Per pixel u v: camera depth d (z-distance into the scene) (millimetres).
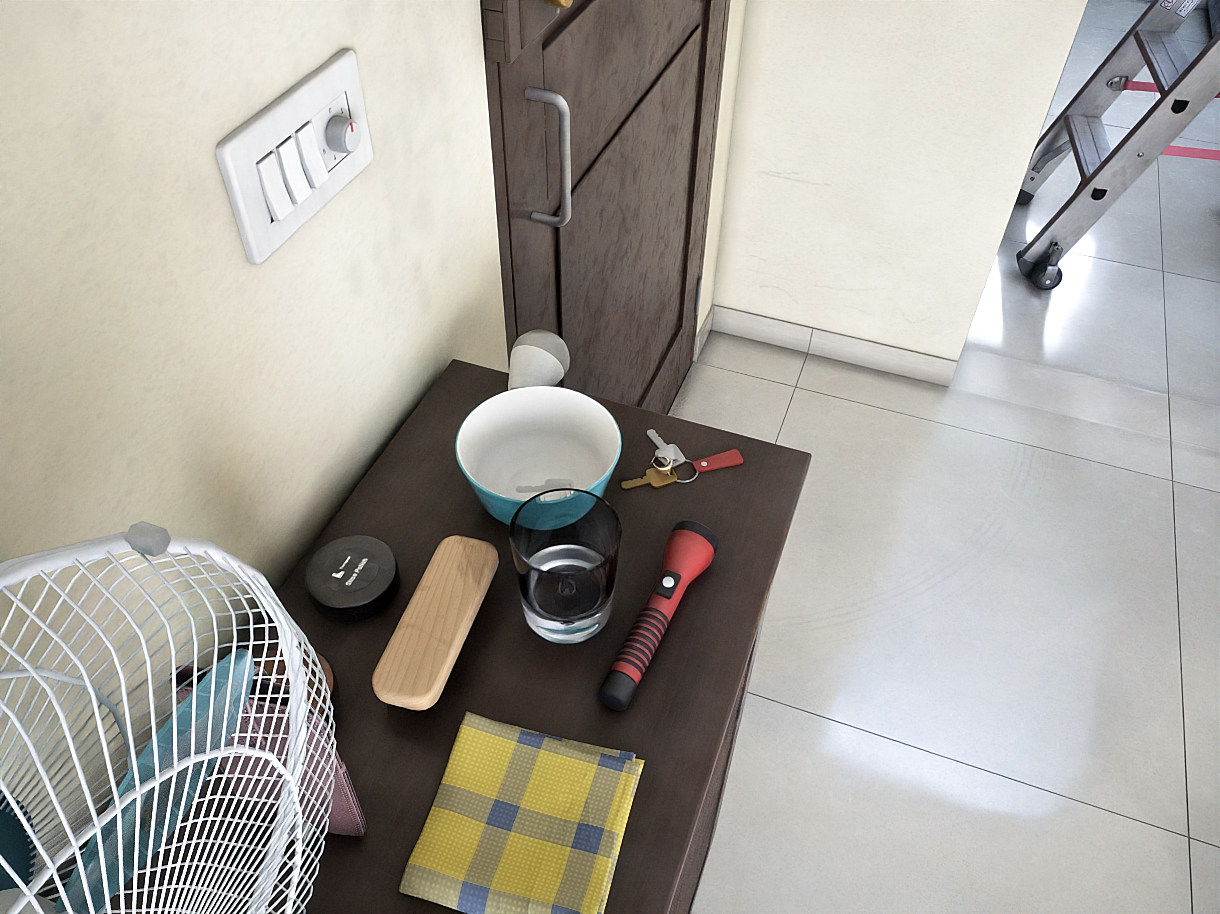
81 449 559
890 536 1994
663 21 1407
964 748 1668
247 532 742
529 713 711
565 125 1024
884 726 1695
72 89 490
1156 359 2399
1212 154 2328
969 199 1992
